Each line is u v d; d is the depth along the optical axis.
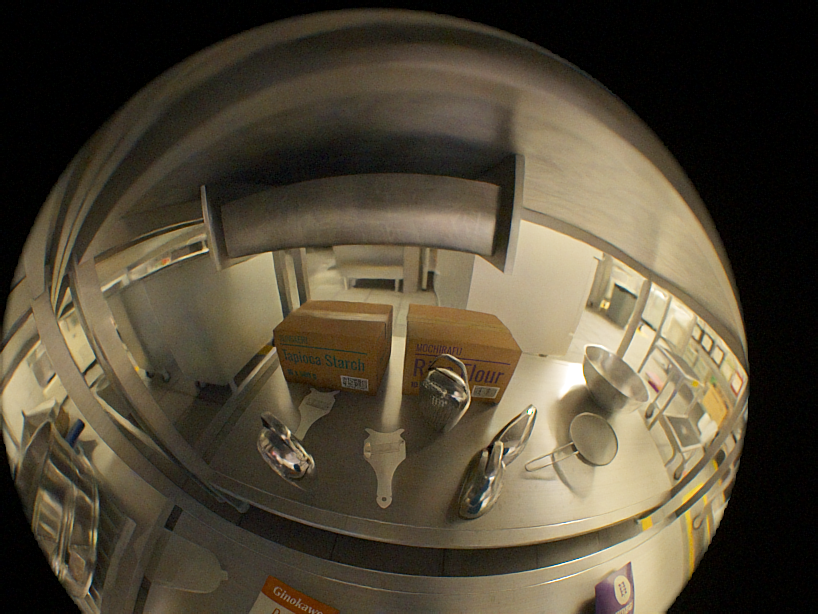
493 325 0.603
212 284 0.665
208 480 0.416
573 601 0.164
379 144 0.183
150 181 0.056
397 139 0.164
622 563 0.166
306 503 0.406
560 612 0.158
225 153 0.124
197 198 0.255
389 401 0.635
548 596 0.200
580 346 1.364
